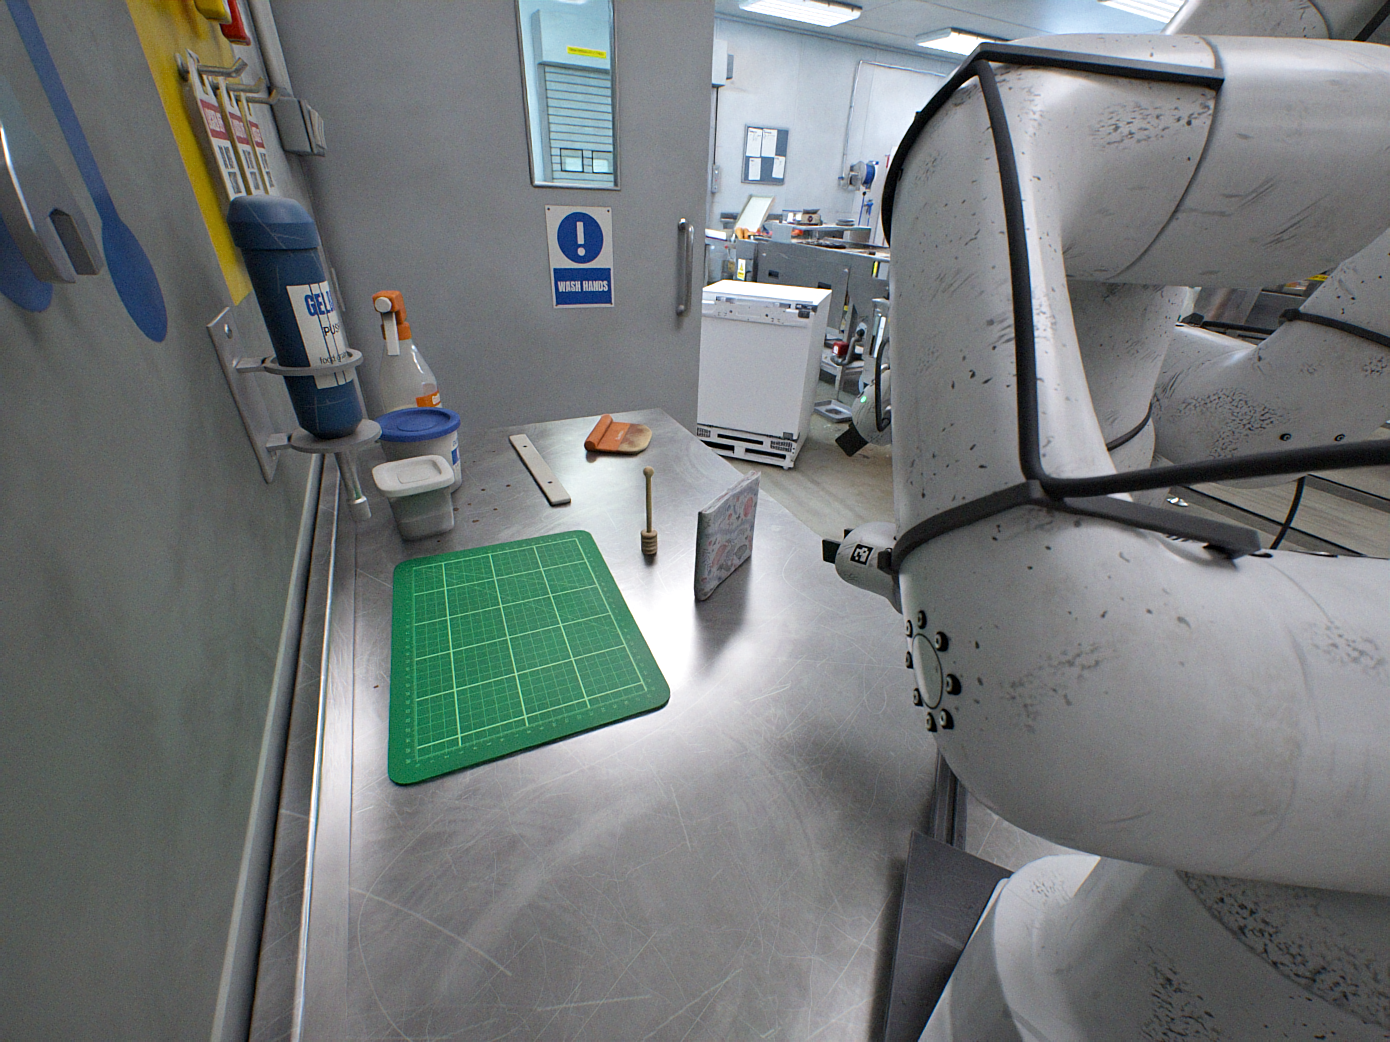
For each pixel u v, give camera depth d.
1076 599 0.118
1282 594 0.120
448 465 0.684
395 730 0.442
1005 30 6.644
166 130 0.343
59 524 0.168
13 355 0.164
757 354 2.701
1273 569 0.127
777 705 0.483
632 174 1.540
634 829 0.385
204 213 0.382
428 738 0.437
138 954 0.161
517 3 1.279
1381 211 0.190
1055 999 0.226
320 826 0.315
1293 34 0.292
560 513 0.746
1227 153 0.184
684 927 0.335
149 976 0.164
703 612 0.585
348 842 0.363
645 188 1.569
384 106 1.280
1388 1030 0.145
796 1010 0.304
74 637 0.164
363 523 0.704
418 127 1.320
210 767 0.226
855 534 0.445
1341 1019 0.149
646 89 1.458
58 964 0.134
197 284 0.337
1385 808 0.107
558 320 1.648
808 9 5.931
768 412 2.819
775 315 2.583
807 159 7.850
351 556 0.613
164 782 0.192
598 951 0.323
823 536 2.412
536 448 0.923
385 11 1.208
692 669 0.515
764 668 0.520
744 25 6.728
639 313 1.730
